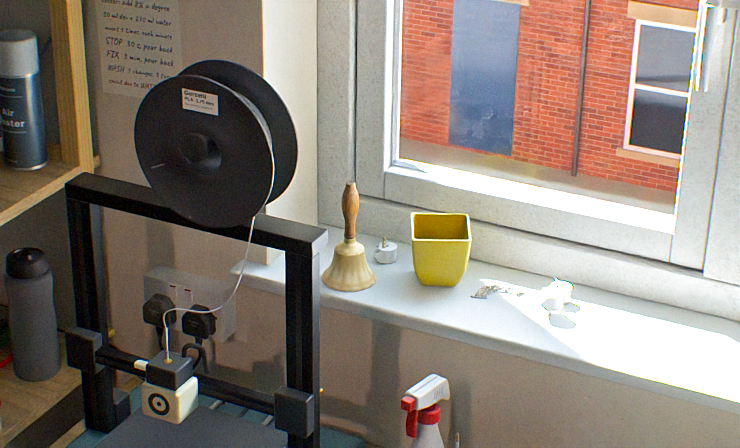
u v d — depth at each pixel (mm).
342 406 2221
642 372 1919
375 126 2203
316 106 2218
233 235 1839
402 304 2076
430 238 2156
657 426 1977
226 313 2217
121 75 2159
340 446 2075
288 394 1878
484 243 2181
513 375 2053
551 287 2081
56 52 2121
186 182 1785
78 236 1963
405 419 2175
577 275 2129
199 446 2010
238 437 2030
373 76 2170
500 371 2060
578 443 2048
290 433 1929
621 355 1957
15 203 2066
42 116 2159
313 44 2165
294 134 1759
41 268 2213
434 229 2150
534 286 2129
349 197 2071
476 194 2170
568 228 2121
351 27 2141
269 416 2121
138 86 2153
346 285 2106
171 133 1765
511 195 2153
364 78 2178
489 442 2120
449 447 2157
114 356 1995
